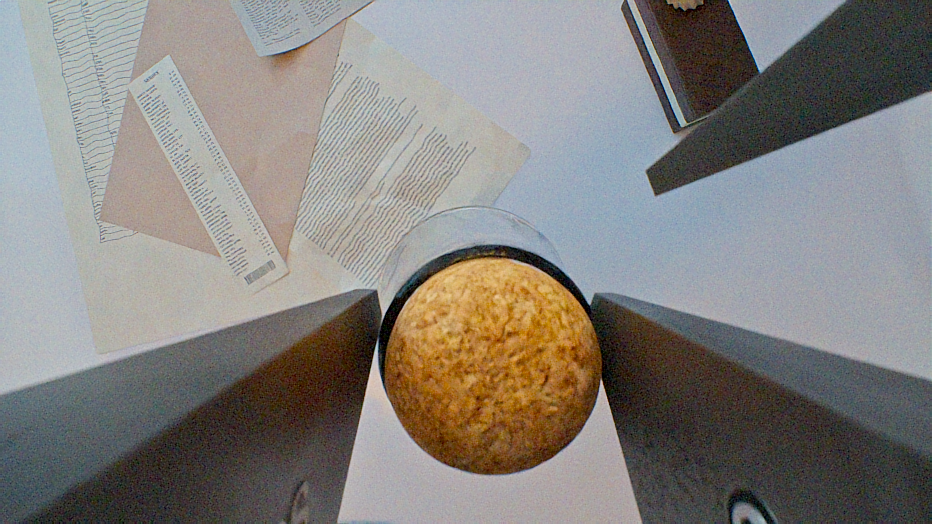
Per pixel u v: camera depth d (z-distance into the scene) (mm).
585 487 338
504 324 76
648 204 328
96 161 388
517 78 338
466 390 77
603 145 331
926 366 305
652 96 326
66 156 392
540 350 77
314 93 359
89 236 391
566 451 340
